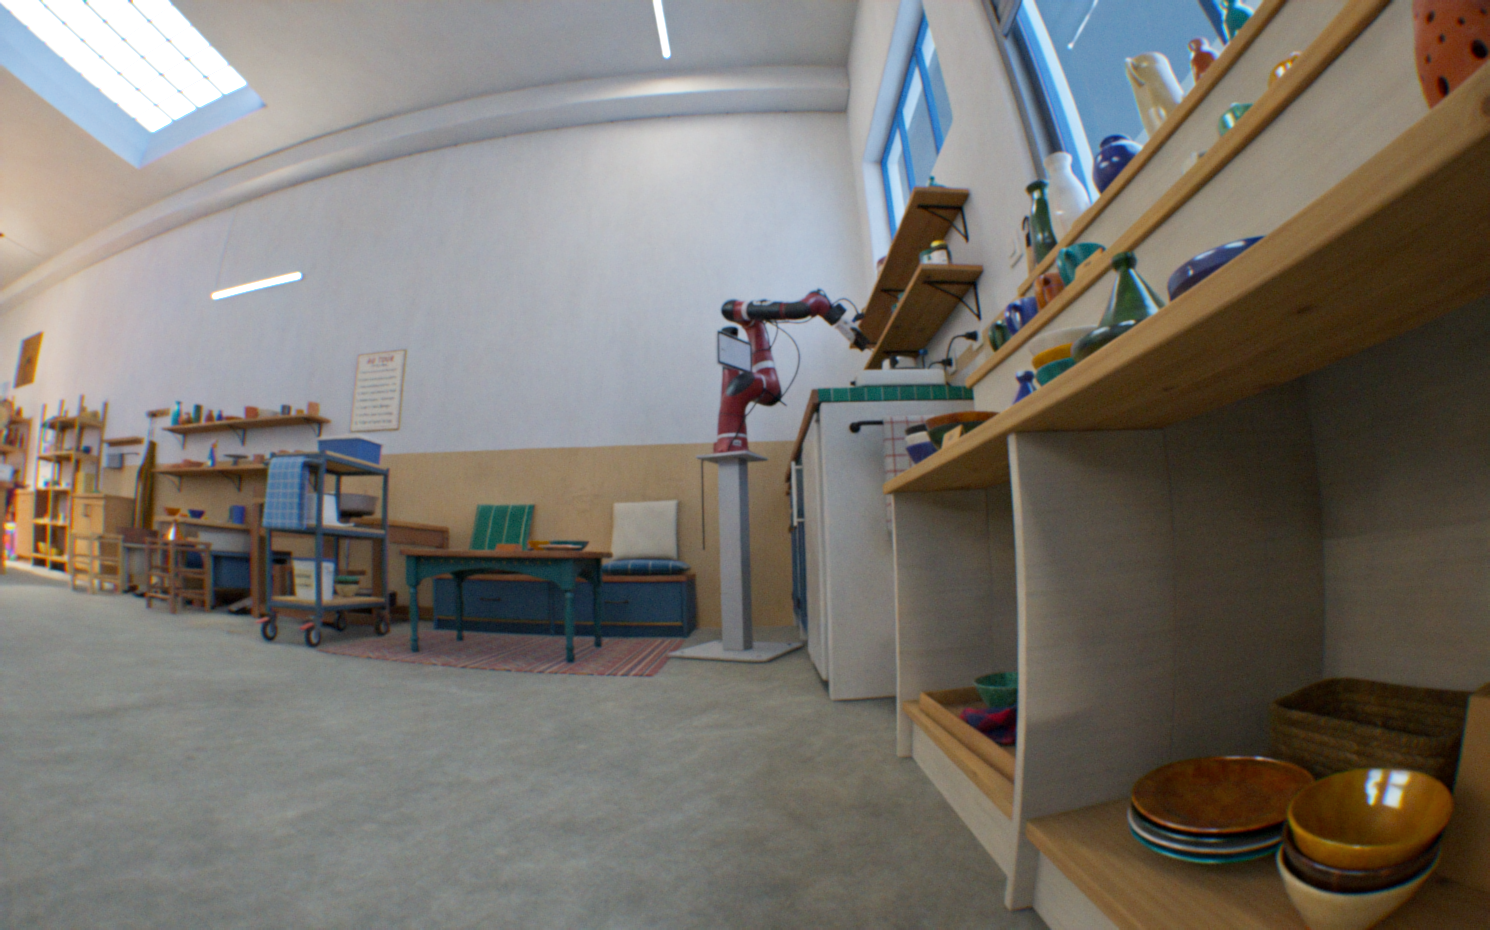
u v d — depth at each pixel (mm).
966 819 788
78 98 2496
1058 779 555
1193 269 334
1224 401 481
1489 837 129
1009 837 626
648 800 960
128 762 646
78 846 343
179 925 324
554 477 3843
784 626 3629
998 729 839
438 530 3608
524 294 4050
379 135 4046
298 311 4104
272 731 1056
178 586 2829
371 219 4210
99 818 433
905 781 1003
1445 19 90
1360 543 512
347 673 1805
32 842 281
